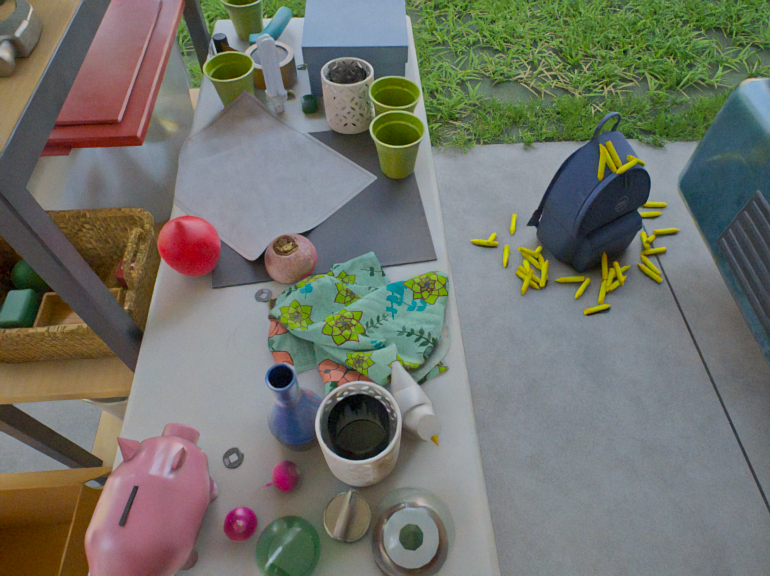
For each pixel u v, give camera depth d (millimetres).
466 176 1972
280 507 608
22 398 849
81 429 1405
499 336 1583
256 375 701
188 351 720
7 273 929
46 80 562
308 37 968
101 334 699
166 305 762
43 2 639
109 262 980
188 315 753
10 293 843
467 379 707
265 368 707
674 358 1548
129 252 790
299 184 899
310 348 720
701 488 1338
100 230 921
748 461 1380
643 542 1265
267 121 998
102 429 1285
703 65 2386
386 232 842
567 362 1536
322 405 573
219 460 637
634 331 1599
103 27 985
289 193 886
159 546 489
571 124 2126
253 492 614
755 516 1302
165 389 688
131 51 941
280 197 881
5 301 834
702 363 1540
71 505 1011
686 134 2121
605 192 1522
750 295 1283
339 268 789
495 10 2564
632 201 1610
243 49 1136
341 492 618
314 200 878
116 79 894
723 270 1396
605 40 2464
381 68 998
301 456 641
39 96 549
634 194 1591
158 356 716
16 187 505
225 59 986
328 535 591
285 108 1023
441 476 630
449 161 2018
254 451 644
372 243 828
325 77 944
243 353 720
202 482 544
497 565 580
